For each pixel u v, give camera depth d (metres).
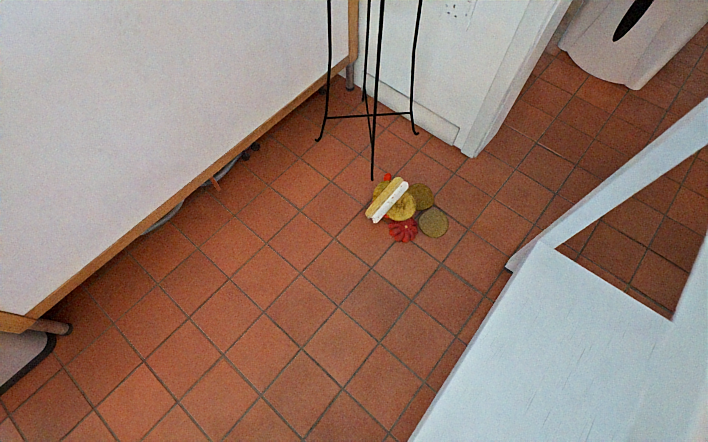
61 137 0.656
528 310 0.768
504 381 0.706
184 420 0.884
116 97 0.690
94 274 1.057
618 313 0.763
